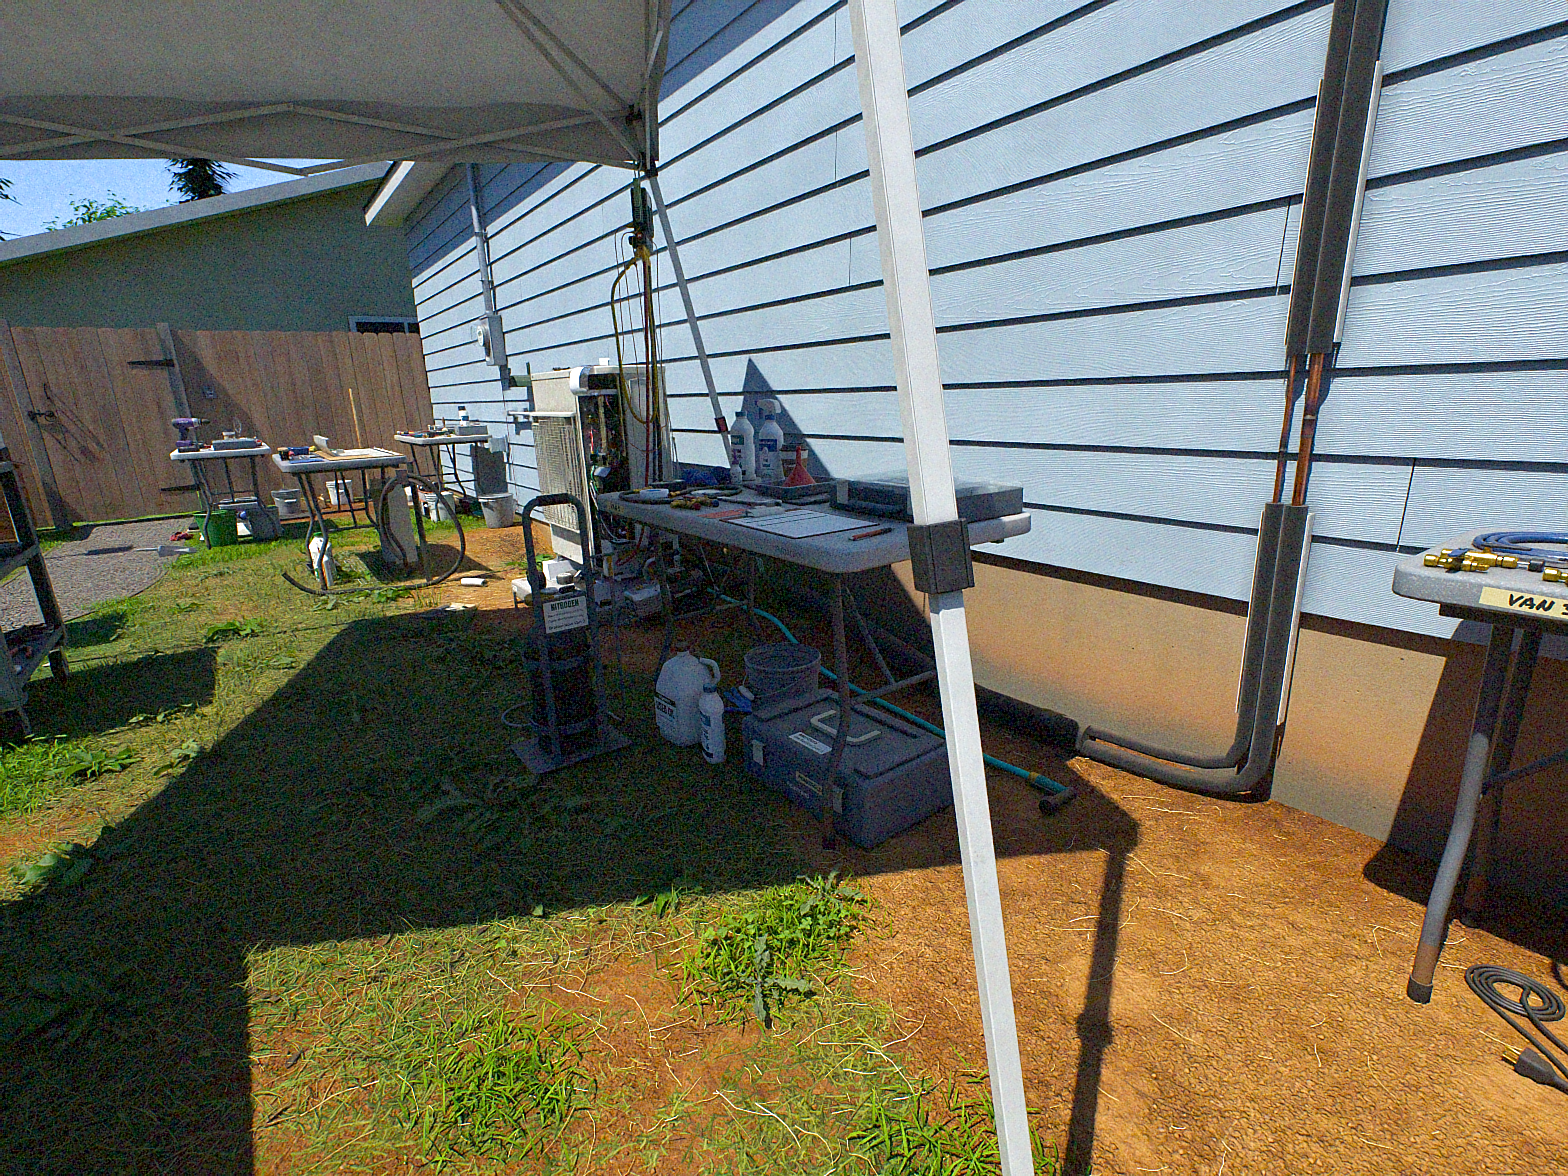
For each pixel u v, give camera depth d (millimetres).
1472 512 1441
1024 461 2241
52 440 6822
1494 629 1114
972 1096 1118
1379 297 1497
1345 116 1440
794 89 2752
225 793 1977
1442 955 1353
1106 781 1968
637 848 1741
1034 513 2248
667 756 2194
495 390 6519
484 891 1625
